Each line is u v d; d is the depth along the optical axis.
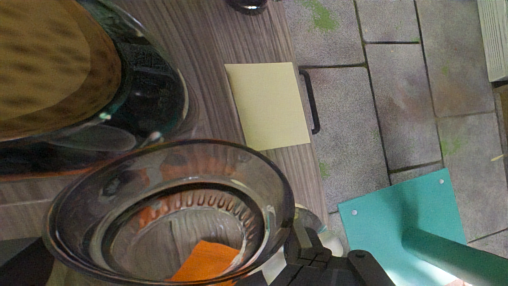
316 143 1.290
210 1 0.442
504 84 1.733
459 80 1.601
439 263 1.158
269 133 0.468
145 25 0.283
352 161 1.356
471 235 1.636
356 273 0.161
